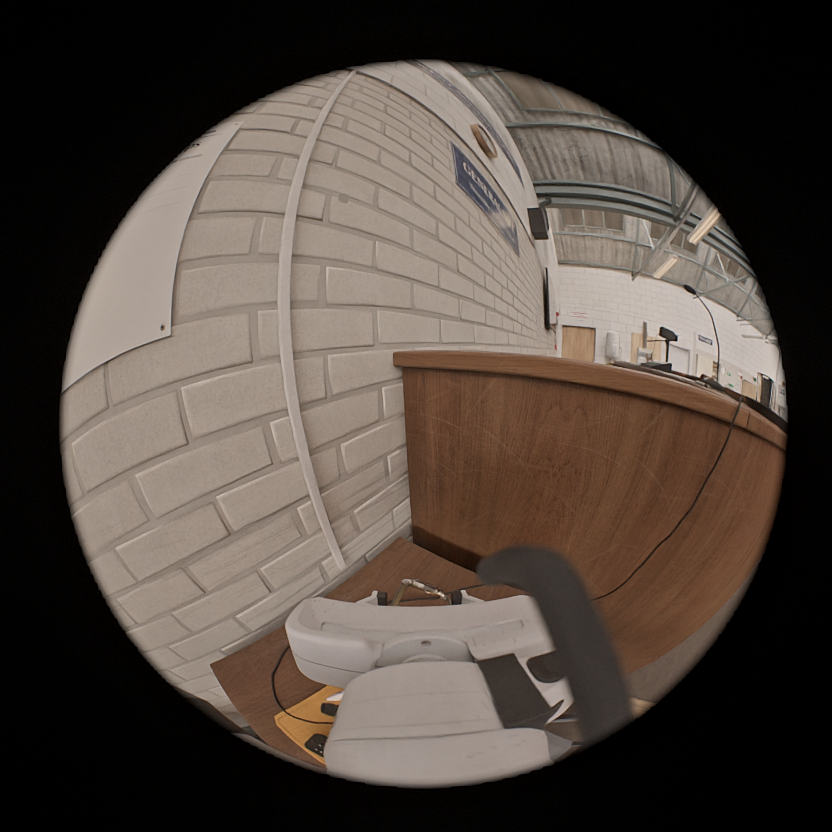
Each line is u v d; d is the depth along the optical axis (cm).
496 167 73.3
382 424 46.1
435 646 9.1
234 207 11.9
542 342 225.2
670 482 20.4
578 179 141.2
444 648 9.0
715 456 13.4
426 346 53.3
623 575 27.3
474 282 68.3
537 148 115.5
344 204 25.2
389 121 18.5
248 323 21.3
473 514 46.7
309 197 19.9
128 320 6.3
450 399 42.0
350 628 11.1
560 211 337.3
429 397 44.7
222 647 14.6
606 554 29.7
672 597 17.1
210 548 19.1
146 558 8.7
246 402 23.4
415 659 8.5
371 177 26.1
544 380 31.0
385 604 17.7
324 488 36.6
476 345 76.7
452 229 52.0
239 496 23.6
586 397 27.7
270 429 27.2
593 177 119.2
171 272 9.4
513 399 34.9
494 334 89.6
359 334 36.7
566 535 34.6
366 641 8.8
